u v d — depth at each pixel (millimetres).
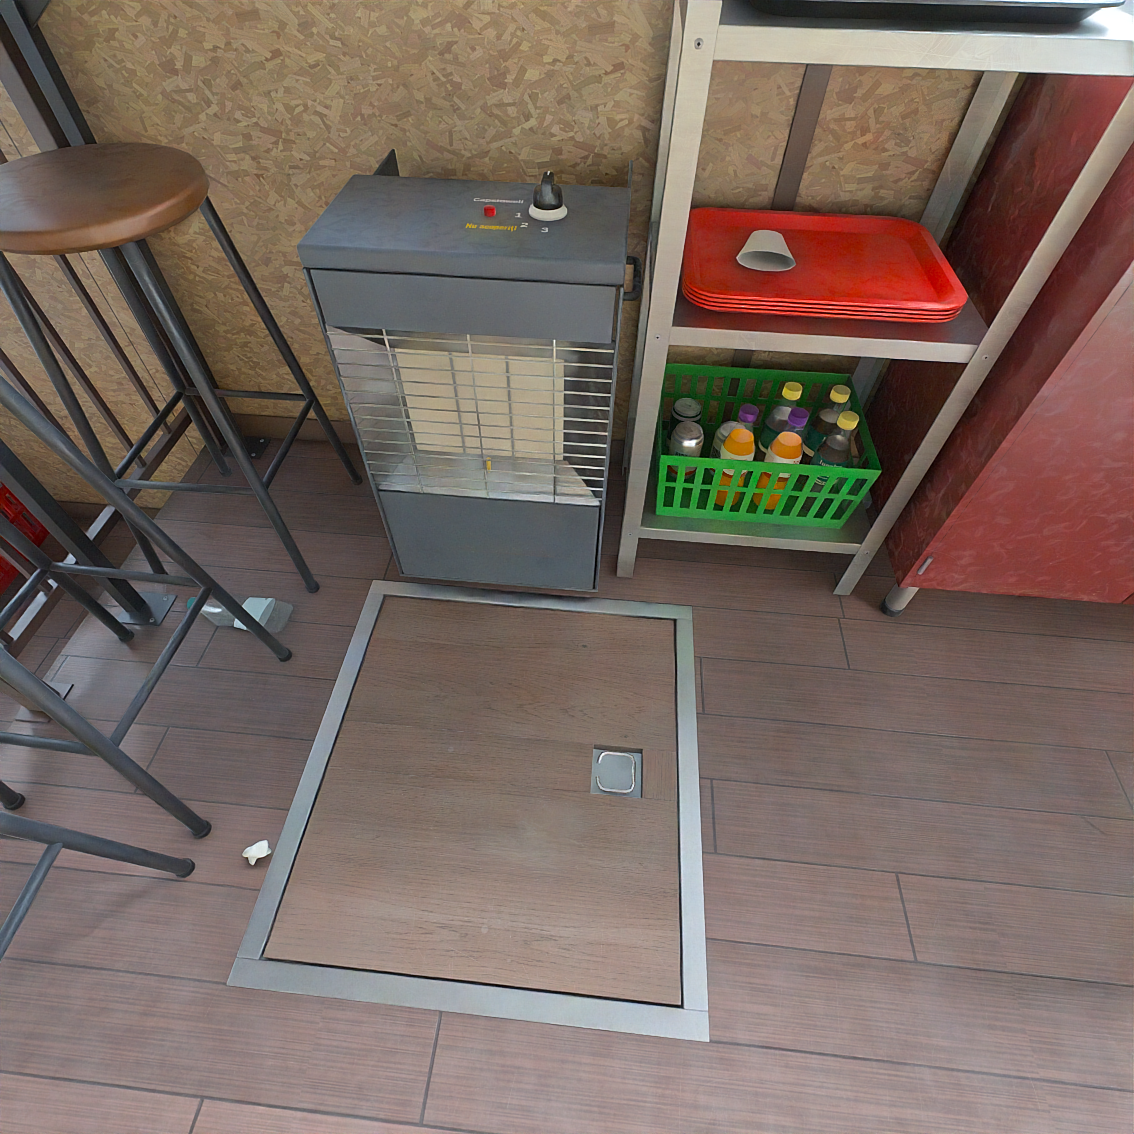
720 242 1039
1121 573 1096
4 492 1810
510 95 1029
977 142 994
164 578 1025
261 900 973
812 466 1130
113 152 946
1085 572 1103
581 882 995
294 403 1577
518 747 1134
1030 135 900
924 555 1108
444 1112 821
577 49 975
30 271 1361
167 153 946
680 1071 850
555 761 1118
